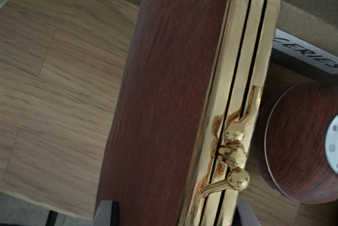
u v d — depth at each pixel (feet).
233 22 0.583
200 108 0.613
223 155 0.573
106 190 0.740
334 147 1.722
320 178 1.732
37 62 1.698
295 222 2.060
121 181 0.706
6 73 1.661
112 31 1.793
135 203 0.673
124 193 0.697
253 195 1.989
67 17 1.736
